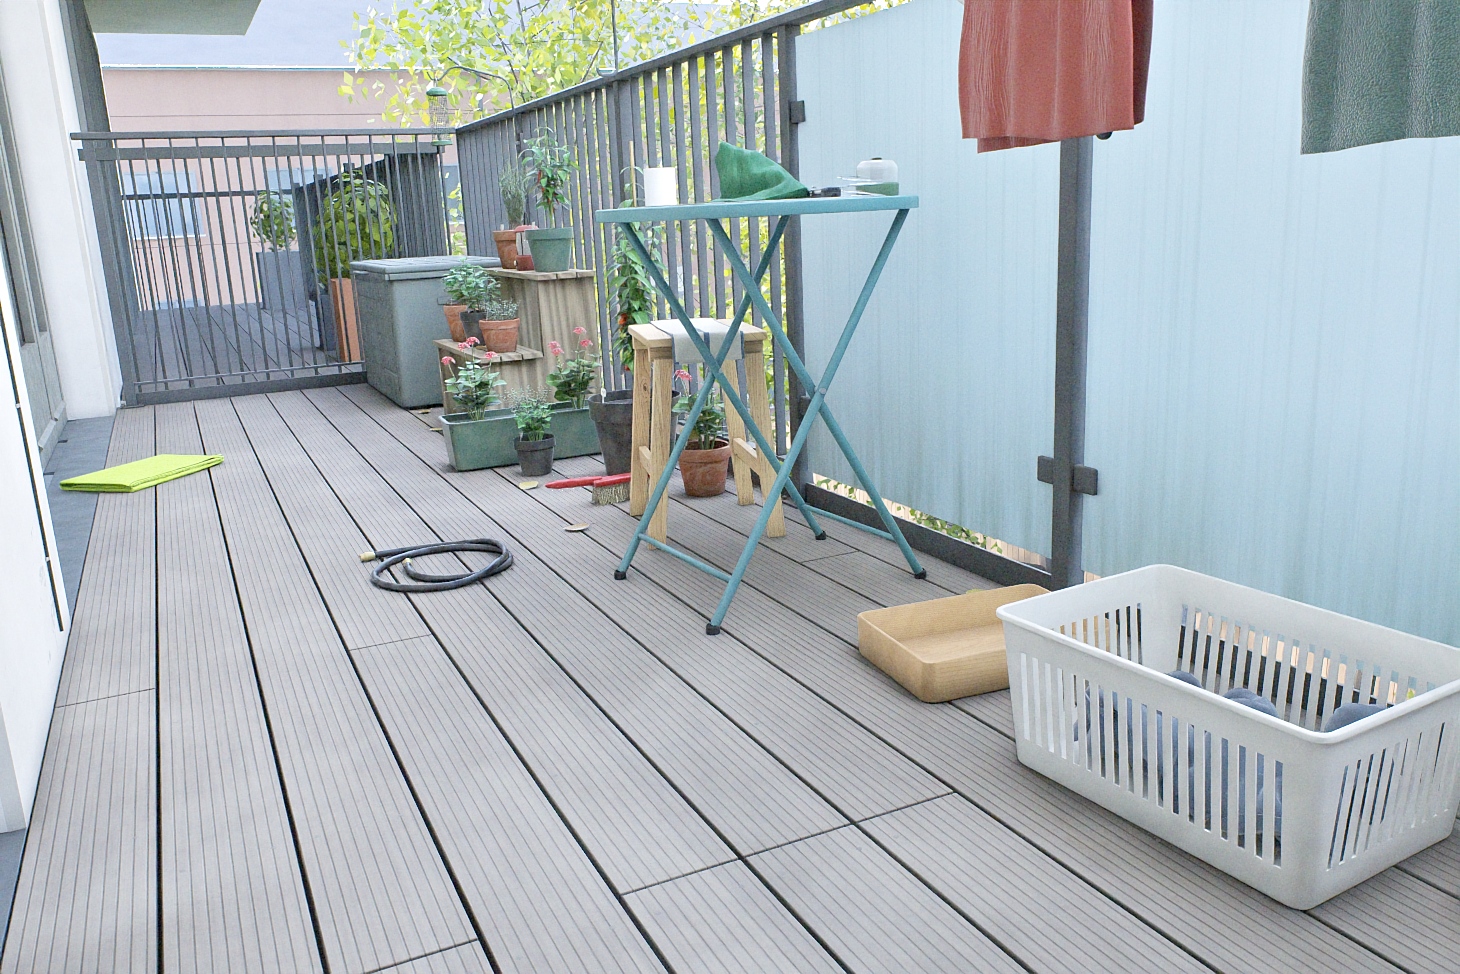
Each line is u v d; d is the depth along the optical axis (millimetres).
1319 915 1119
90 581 2397
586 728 1602
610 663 1829
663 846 1295
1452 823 1234
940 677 1617
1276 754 1101
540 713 1657
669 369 2353
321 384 5126
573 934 1144
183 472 3384
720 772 1459
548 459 3179
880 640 1734
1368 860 1159
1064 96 1319
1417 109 1149
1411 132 1165
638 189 3381
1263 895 1154
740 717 1613
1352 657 1330
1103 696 1287
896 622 1837
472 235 5271
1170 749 1218
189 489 3214
